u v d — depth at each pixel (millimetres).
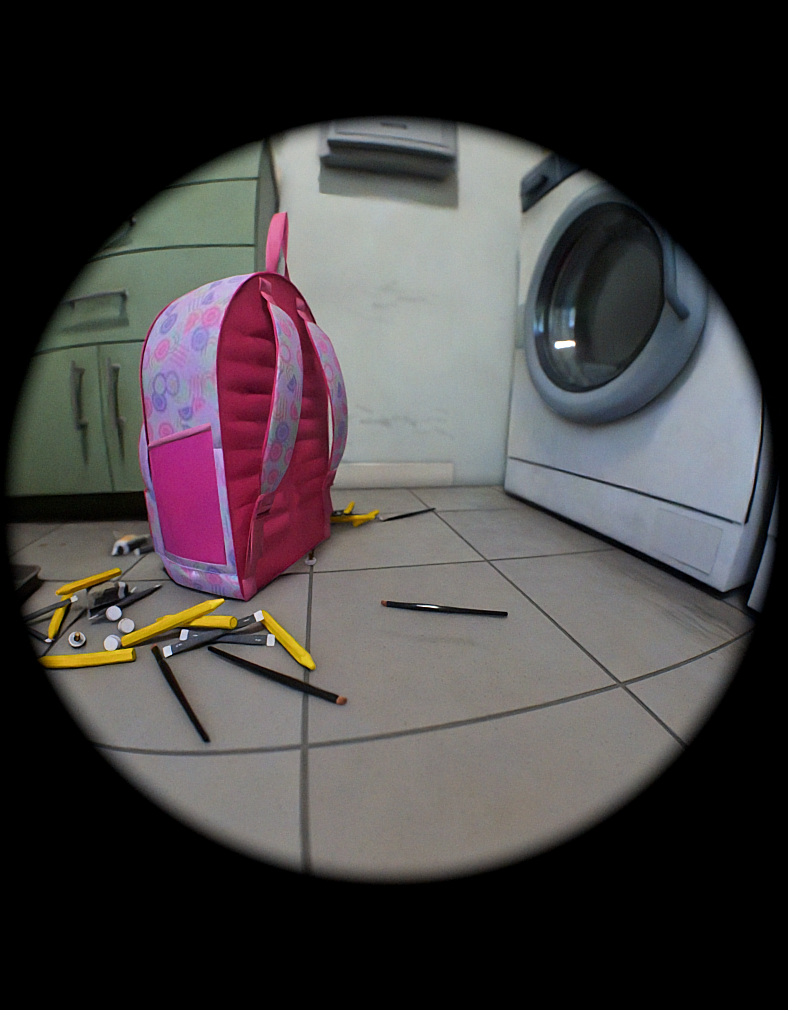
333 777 222
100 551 574
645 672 318
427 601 461
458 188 944
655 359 486
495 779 221
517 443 981
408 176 909
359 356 1029
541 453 872
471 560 592
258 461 446
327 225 910
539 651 361
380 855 169
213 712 270
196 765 219
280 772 223
